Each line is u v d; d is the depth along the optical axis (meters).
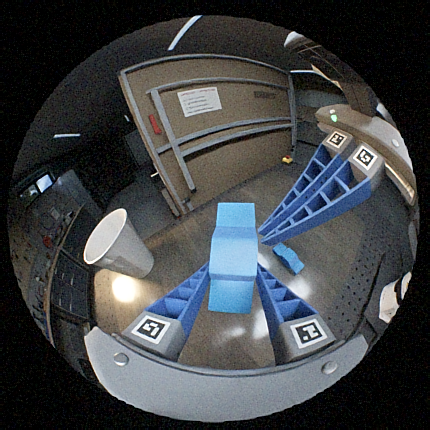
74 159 2.287
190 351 0.259
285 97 0.691
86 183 2.825
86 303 0.898
